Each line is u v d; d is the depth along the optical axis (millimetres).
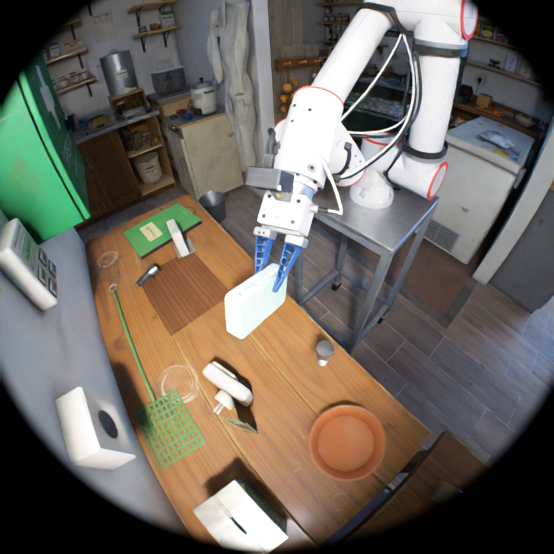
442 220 1688
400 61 2686
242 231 2093
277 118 1891
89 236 2162
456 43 353
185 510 272
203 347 487
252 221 2182
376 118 2846
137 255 686
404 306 1505
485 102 1993
